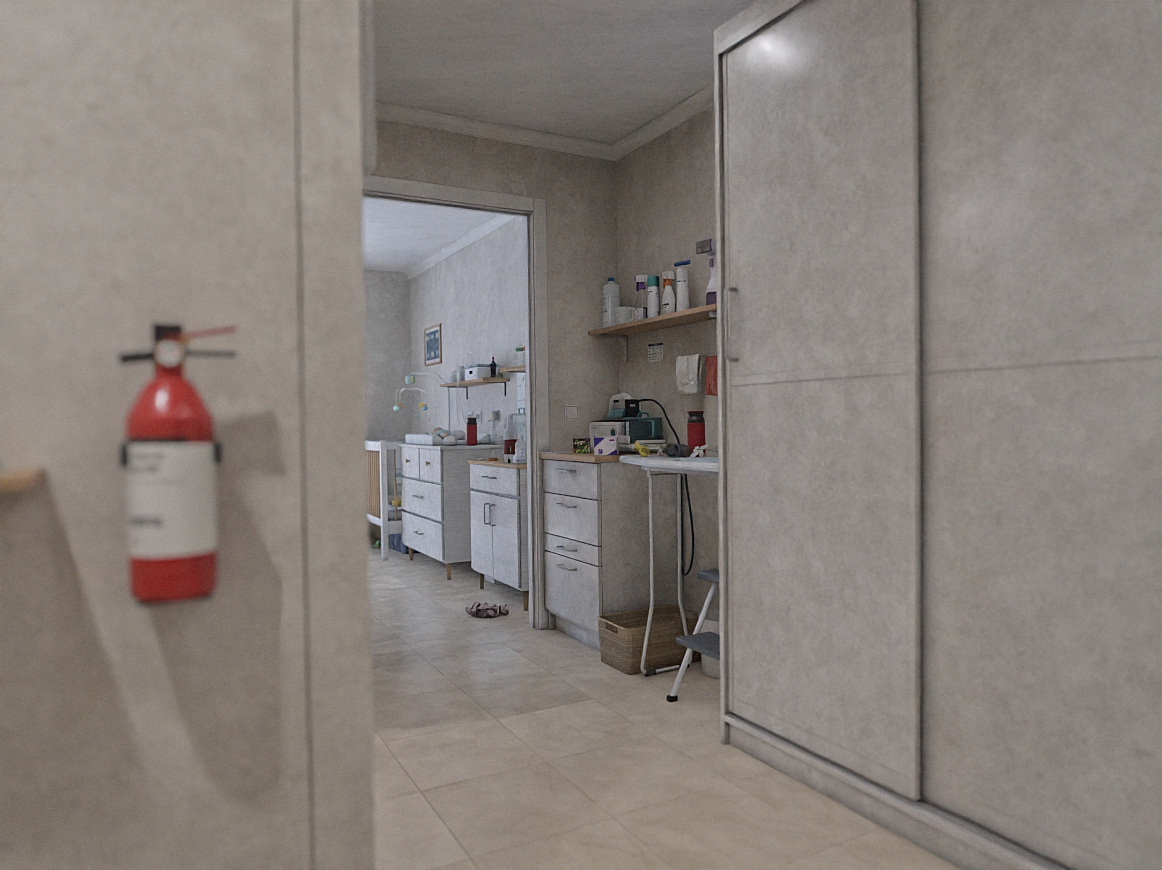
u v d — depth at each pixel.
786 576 2.289
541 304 3.950
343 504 1.232
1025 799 1.694
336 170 1.220
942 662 1.871
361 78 1.295
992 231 1.736
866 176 2.002
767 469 2.350
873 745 2.020
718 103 2.486
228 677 1.153
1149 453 1.468
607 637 3.364
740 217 2.432
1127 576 1.506
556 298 4.006
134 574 1.017
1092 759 1.569
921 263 1.900
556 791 2.226
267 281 1.174
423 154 3.661
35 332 1.034
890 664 1.968
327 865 1.225
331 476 1.222
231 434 1.152
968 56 1.776
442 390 6.715
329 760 1.225
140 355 1.033
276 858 1.188
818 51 2.134
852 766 2.079
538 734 2.637
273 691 1.184
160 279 1.105
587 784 2.266
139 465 1.007
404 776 2.331
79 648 1.062
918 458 1.896
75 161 1.053
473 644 3.724
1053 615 1.635
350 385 1.235
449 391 6.558
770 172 2.311
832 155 2.100
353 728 1.243
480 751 2.505
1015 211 1.689
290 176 1.187
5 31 1.013
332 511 1.224
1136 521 1.491
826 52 2.109
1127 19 1.481
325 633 1.220
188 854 1.129
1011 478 1.711
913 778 1.909
